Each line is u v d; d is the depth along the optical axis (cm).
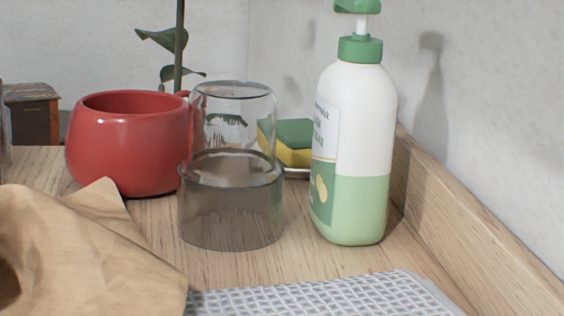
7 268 49.6
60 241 44.9
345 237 58.5
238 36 200.6
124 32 195.7
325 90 57.8
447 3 60.1
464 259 52.2
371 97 55.2
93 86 199.1
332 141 56.8
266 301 48.7
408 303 49.3
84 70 197.4
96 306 43.5
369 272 55.3
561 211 42.7
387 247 59.5
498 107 51.0
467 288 51.7
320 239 60.3
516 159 48.4
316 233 61.4
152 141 64.0
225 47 201.0
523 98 47.4
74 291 43.8
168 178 65.4
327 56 104.2
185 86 202.9
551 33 43.7
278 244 59.0
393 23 74.3
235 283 52.6
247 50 201.4
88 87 199.0
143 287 44.3
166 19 196.3
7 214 47.0
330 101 56.7
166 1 194.7
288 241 59.6
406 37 70.4
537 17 45.4
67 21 192.6
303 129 74.4
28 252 48.0
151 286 44.4
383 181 57.6
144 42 197.4
